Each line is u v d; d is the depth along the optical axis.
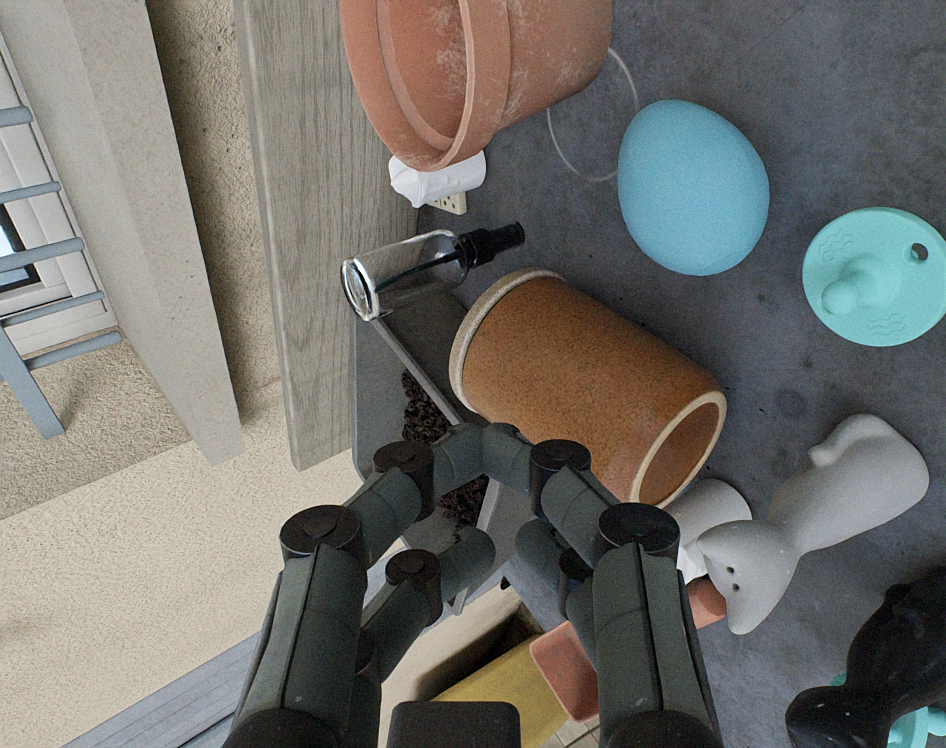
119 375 0.746
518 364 0.339
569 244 0.402
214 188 0.507
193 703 1.305
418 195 0.417
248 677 0.116
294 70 0.386
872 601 0.320
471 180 0.436
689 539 0.338
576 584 0.178
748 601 0.233
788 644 0.379
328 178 0.458
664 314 0.360
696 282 0.333
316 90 0.403
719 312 0.329
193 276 0.499
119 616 0.886
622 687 0.104
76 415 0.707
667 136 0.257
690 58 0.288
